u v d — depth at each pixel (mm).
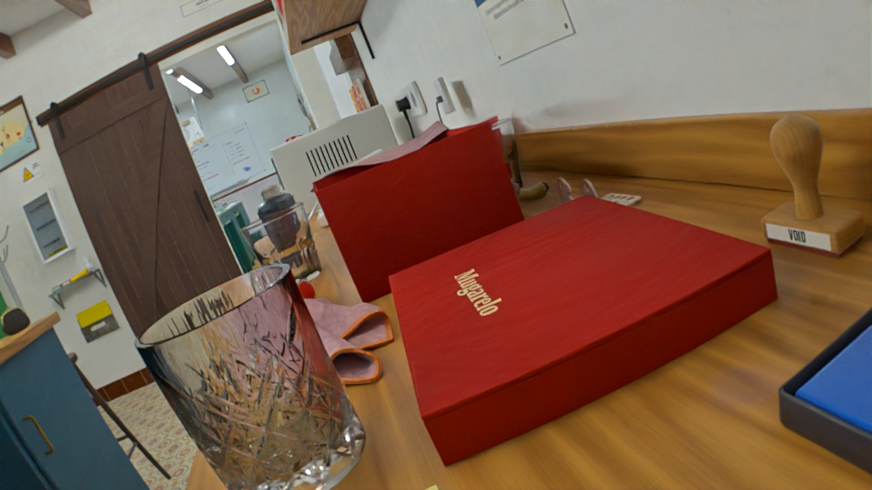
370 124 1406
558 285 285
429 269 407
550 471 190
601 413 211
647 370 223
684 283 229
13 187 3190
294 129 9313
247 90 8990
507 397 215
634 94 505
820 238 238
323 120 3727
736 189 391
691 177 450
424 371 249
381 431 264
